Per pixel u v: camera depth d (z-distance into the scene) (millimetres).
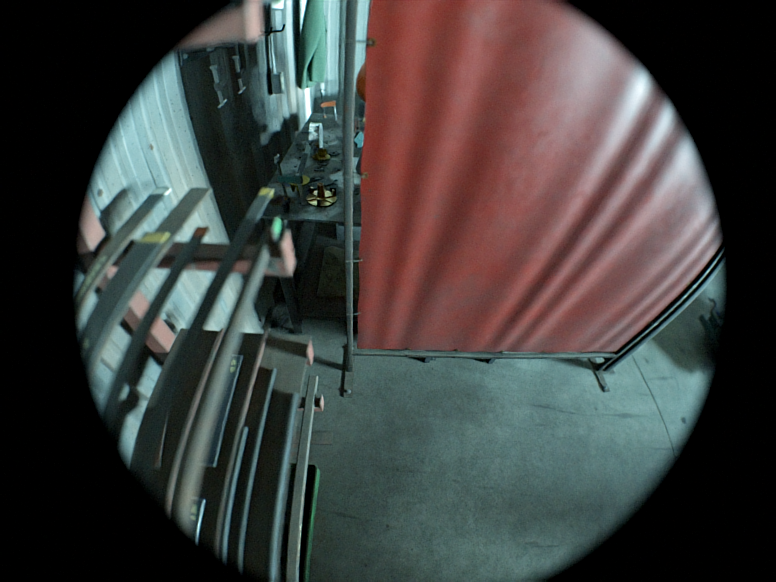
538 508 1230
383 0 485
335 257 1864
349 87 596
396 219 880
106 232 521
